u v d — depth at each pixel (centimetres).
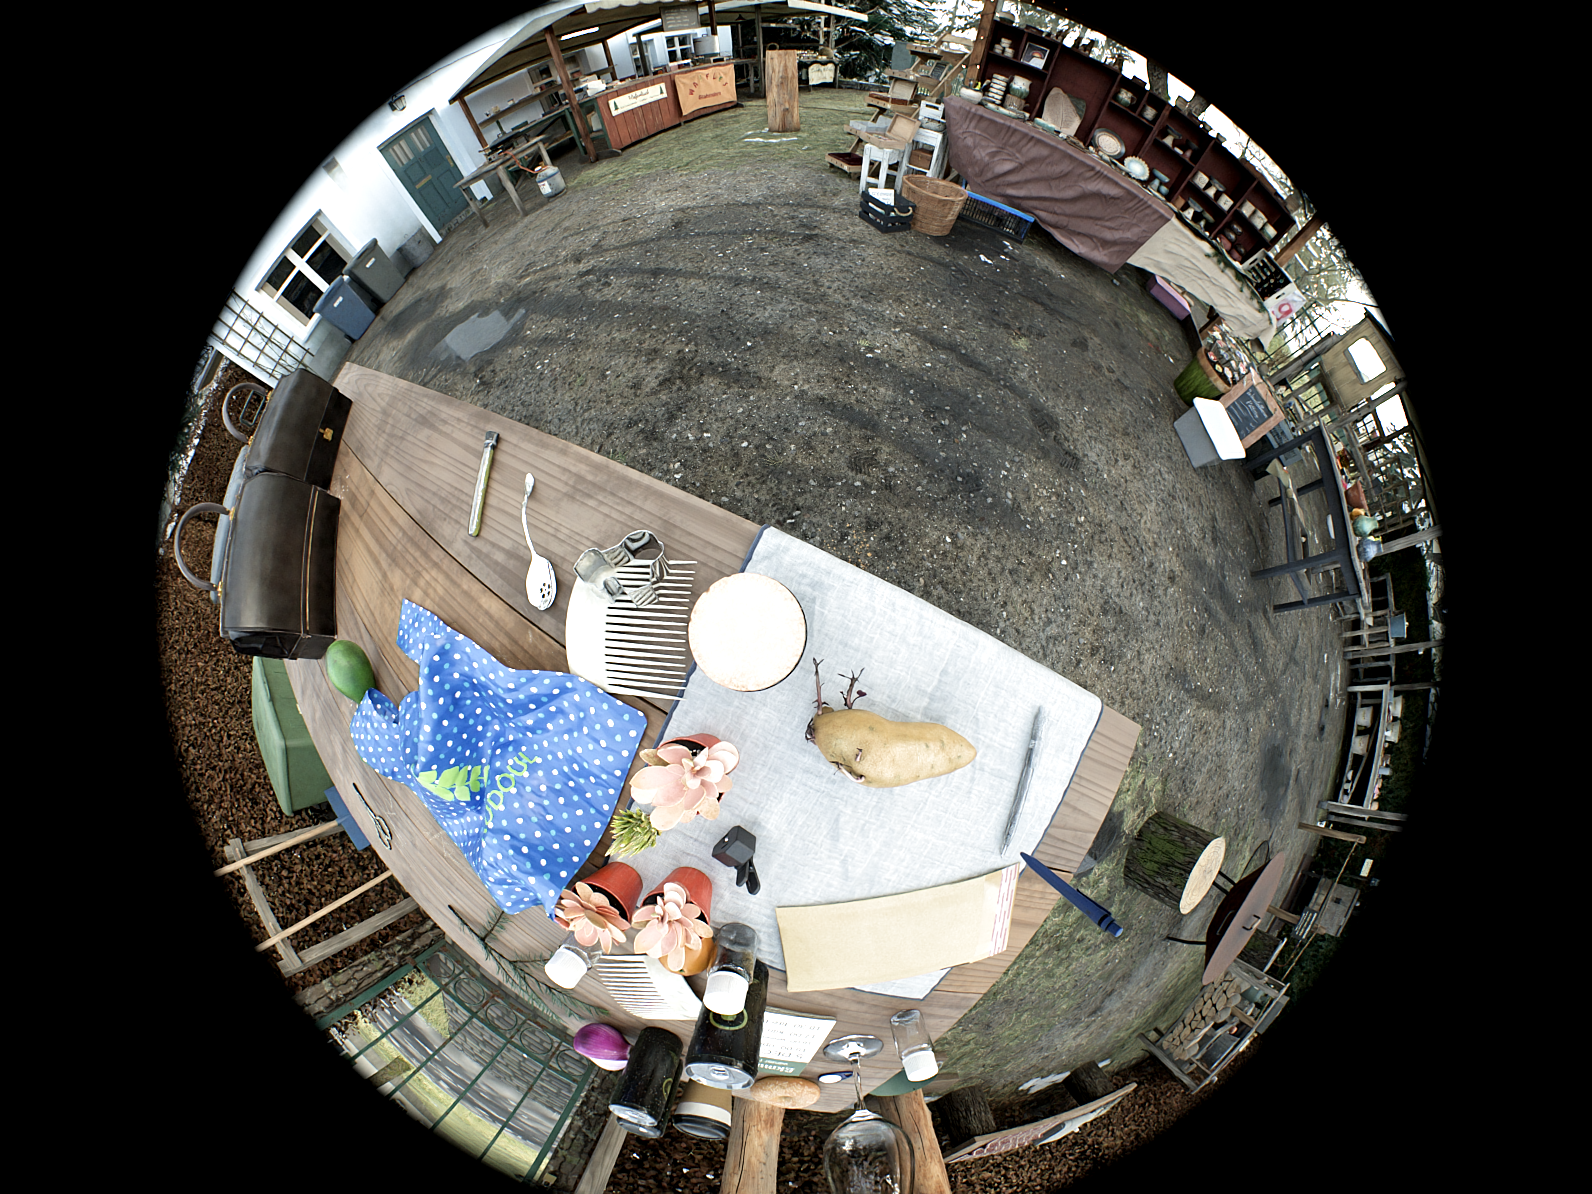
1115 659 102.4
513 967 20.5
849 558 107.0
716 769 20.0
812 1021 21.3
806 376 116.7
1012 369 119.3
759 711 27.2
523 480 30.2
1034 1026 75.0
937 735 23.2
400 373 127.9
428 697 19.2
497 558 29.0
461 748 22.2
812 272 126.7
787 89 119.5
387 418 32.9
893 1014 22.2
